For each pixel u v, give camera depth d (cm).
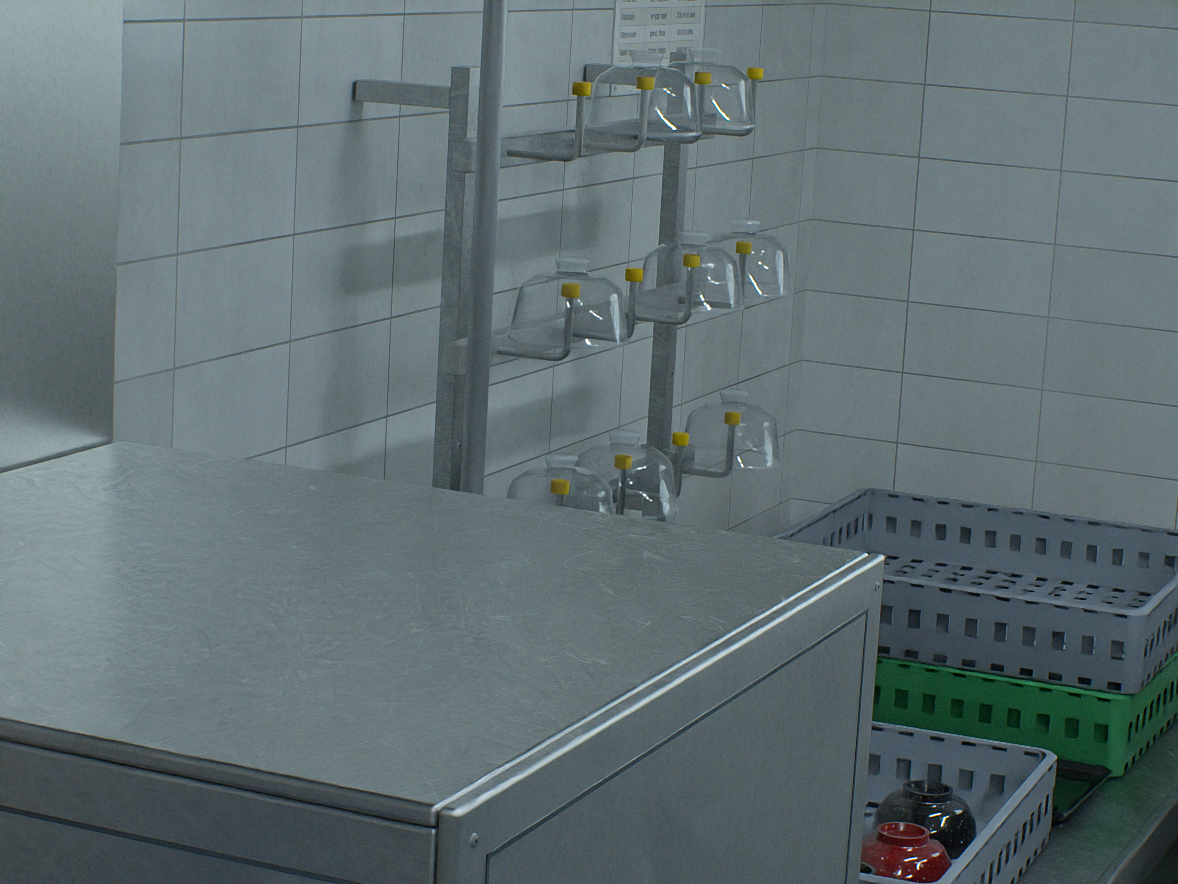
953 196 381.1
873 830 293.8
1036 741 326.7
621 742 153.3
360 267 269.9
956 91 378.7
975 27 376.3
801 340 392.7
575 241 316.3
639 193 331.7
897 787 305.9
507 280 301.0
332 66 259.8
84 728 144.5
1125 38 368.3
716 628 172.1
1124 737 323.4
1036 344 379.5
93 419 216.3
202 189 241.6
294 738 144.9
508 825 140.5
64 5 205.6
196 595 172.8
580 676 159.6
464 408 242.8
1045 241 376.8
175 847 141.9
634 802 156.3
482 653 163.3
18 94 201.8
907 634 331.5
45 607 167.9
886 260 386.4
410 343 281.8
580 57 311.1
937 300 384.3
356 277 269.5
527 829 142.7
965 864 262.2
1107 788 320.3
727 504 373.4
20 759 145.1
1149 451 375.4
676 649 166.6
